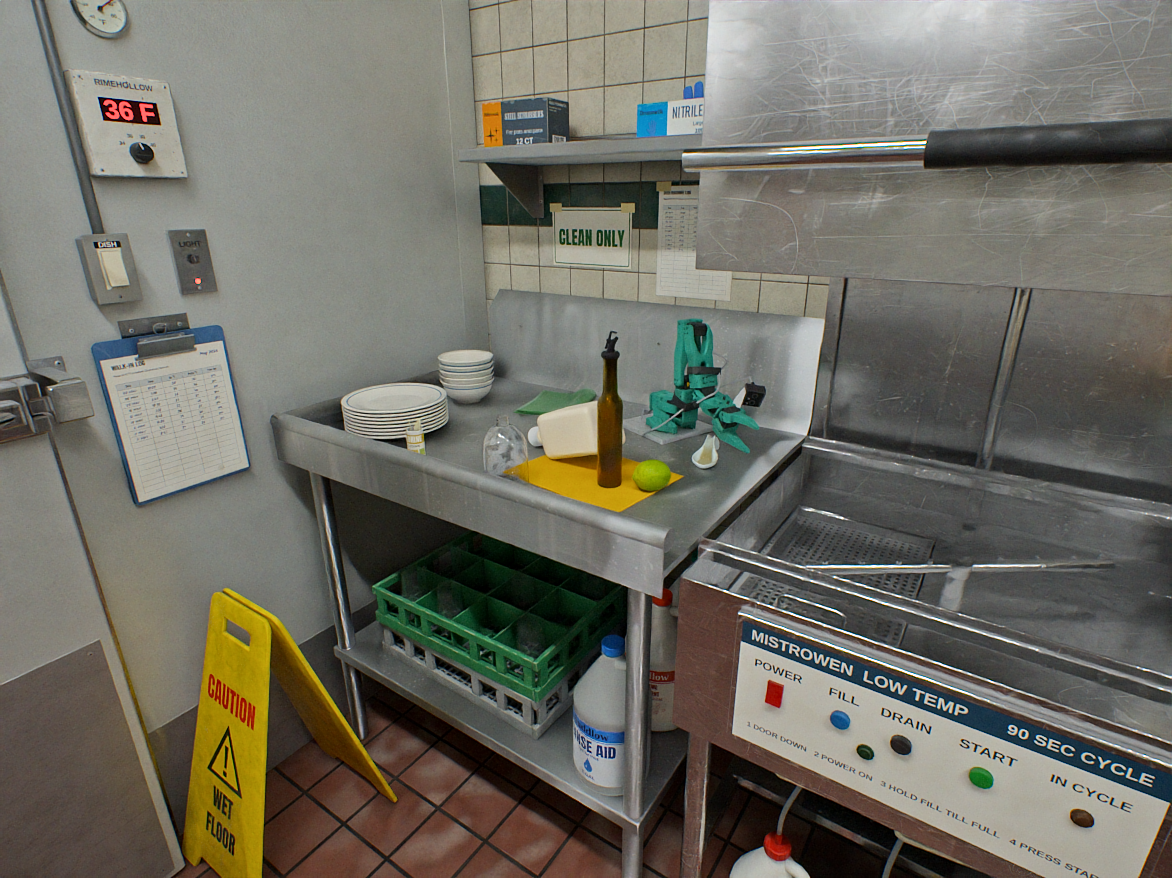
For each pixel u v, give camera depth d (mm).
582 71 1560
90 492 1184
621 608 1547
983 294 1178
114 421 1177
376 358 1657
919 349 1265
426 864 1399
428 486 1147
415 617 1480
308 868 1391
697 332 1311
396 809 1525
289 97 1343
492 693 1435
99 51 1069
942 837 822
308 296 1466
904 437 1329
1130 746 665
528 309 1816
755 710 914
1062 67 541
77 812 1178
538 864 1398
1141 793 665
